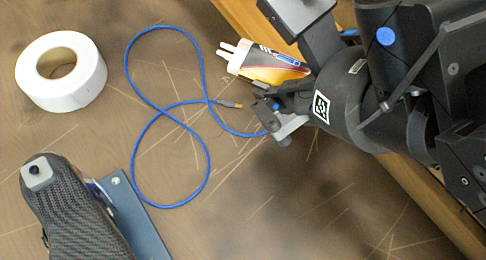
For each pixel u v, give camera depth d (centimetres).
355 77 29.9
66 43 86.6
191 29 92.9
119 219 73.5
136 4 97.2
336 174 75.6
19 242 74.2
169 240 72.5
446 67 21.5
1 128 84.9
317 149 78.0
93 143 81.9
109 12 96.7
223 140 80.2
